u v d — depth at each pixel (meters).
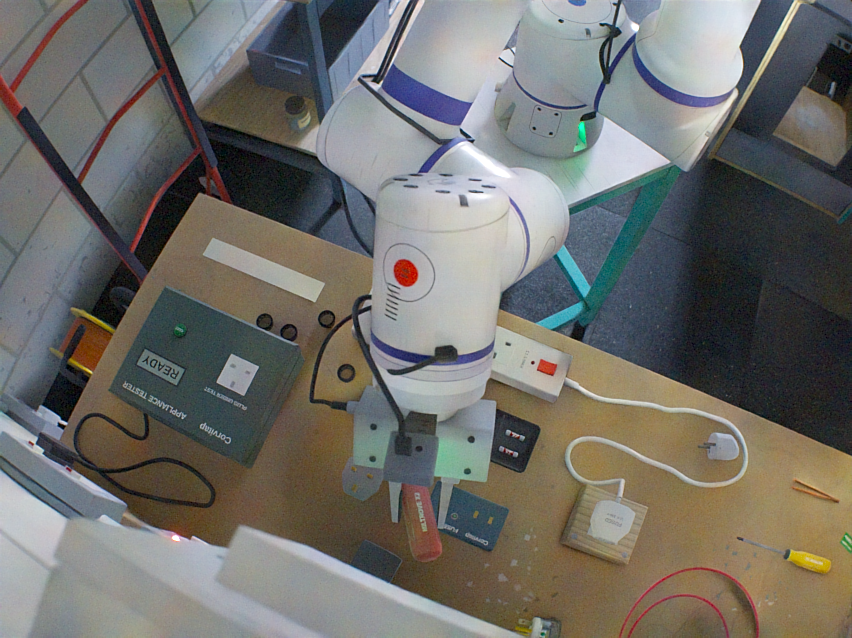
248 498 0.837
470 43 0.540
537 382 0.868
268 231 0.984
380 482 0.841
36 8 1.164
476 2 0.519
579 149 1.105
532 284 1.953
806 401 1.825
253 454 0.831
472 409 0.565
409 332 0.486
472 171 0.573
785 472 0.855
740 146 2.001
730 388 1.840
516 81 1.034
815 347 1.892
